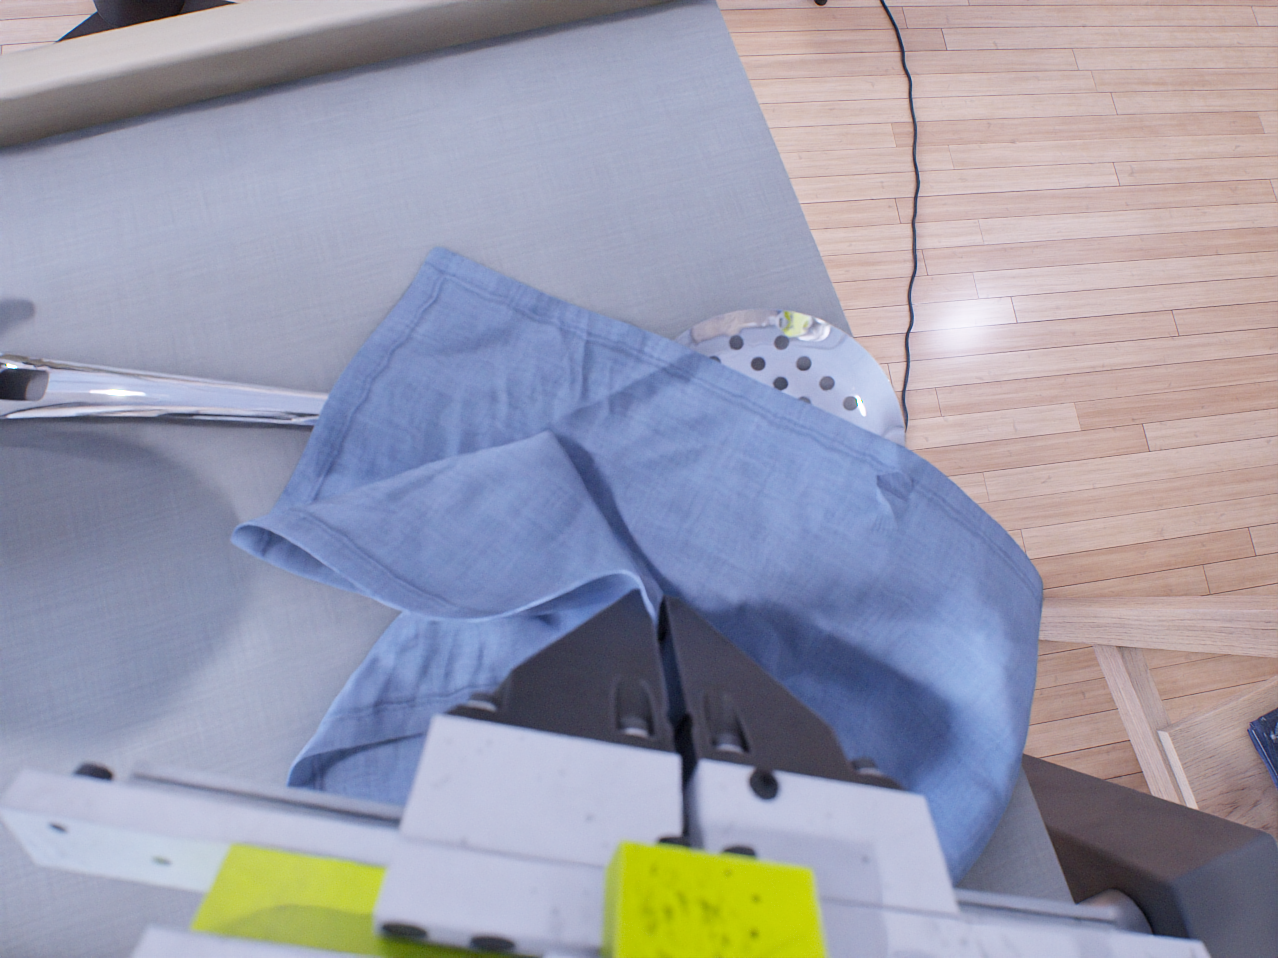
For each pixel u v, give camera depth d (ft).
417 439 0.788
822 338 0.816
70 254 0.817
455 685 0.755
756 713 0.443
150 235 0.831
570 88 0.924
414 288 0.844
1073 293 4.362
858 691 0.806
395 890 0.289
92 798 0.318
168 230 0.834
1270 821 3.179
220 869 0.305
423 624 0.763
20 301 0.801
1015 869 0.790
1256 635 2.570
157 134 0.856
